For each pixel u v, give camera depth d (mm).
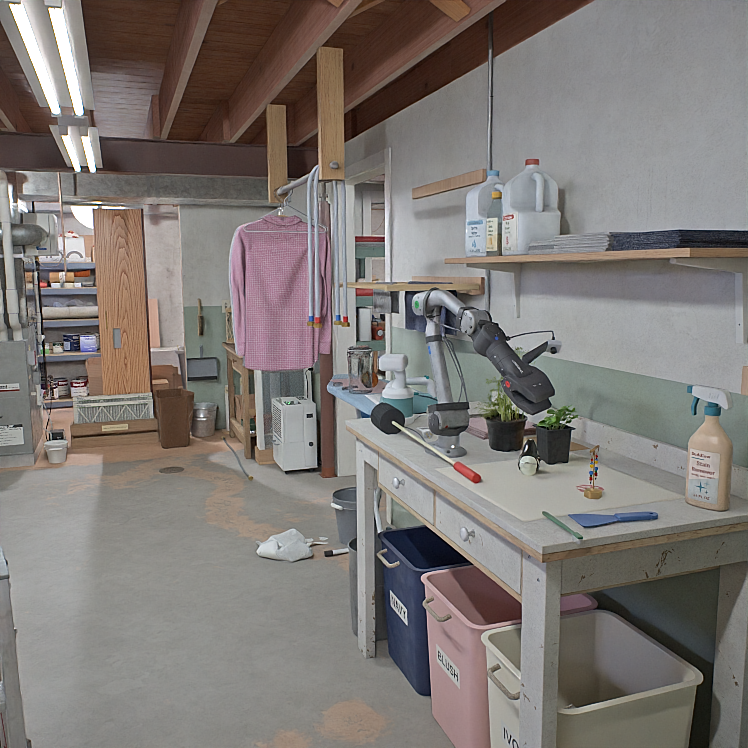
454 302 2024
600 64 2131
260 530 3971
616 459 2045
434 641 2223
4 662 1511
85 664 2625
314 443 5070
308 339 3565
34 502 4486
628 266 2063
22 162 4134
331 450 4960
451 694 2135
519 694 1668
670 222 1898
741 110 1666
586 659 2024
